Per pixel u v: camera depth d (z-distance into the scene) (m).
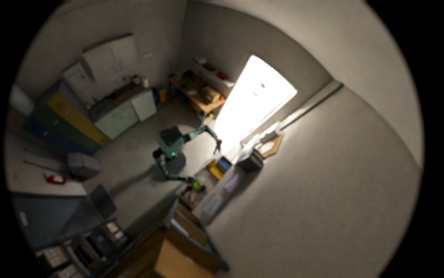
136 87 1.796
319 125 0.628
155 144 2.366
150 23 0.997
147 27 1.035
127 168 1.943
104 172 1.694
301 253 0.187
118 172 1.832
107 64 0.930
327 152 0.413
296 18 0.213
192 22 1.323
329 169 0.340
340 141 0.351
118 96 1.586
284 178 0.635
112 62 0.978
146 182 1.987
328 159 0.380
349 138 0.295
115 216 1.446
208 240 0.637
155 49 1.594
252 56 1.350
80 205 1.009
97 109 1.395
